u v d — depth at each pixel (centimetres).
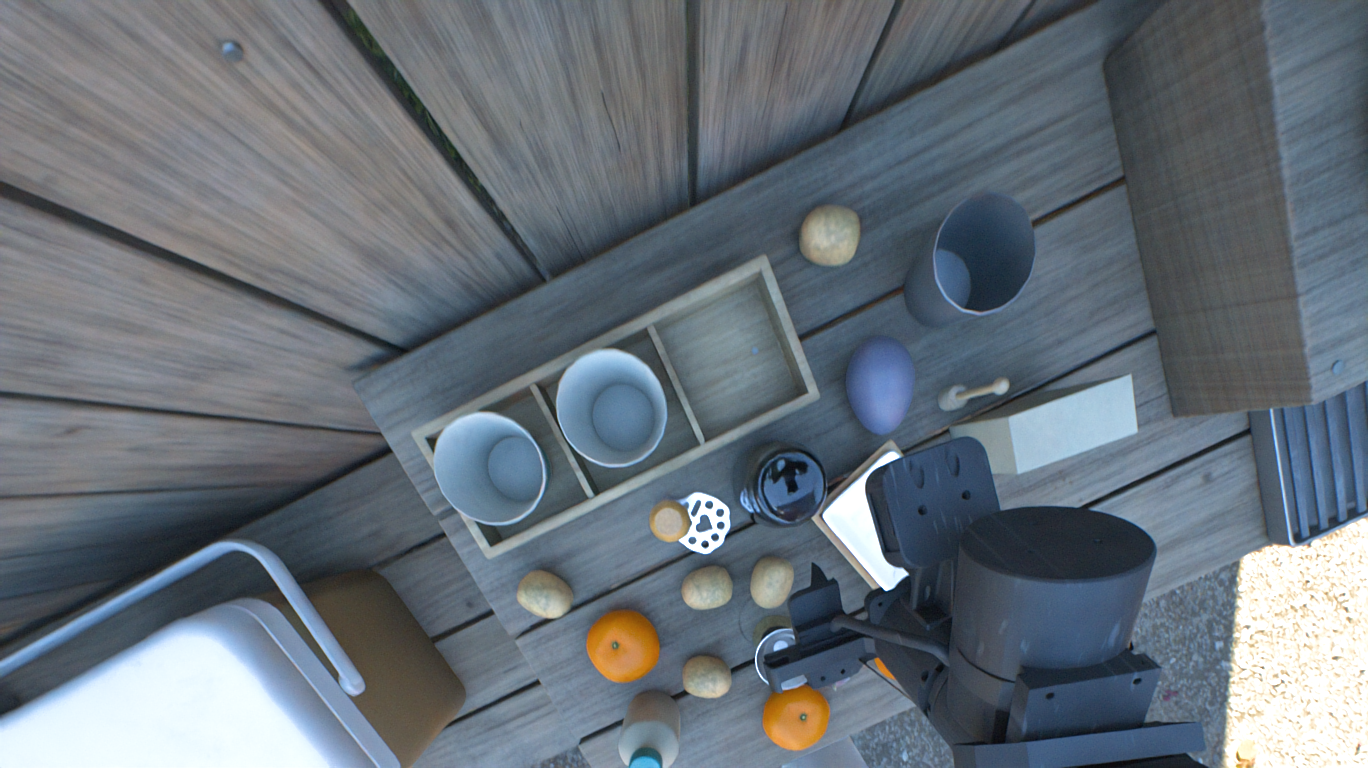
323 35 23.7
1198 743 21.7
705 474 59.4
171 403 45.8
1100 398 48.9
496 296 54.5
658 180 47.7
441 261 44.2
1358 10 39.9
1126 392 48.9
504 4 26.1
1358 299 45.4
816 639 34.4
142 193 26.8
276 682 61.5
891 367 52.4
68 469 48.2
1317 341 46.1
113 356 37.0
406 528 88.5
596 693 65.3
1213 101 44.8
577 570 61.1
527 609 58.3
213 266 33.4
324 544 88.2
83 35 19.9
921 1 40.8
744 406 57.0
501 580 60.8
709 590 58.1
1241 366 52.0
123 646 90.1
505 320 53.9
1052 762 21.3
